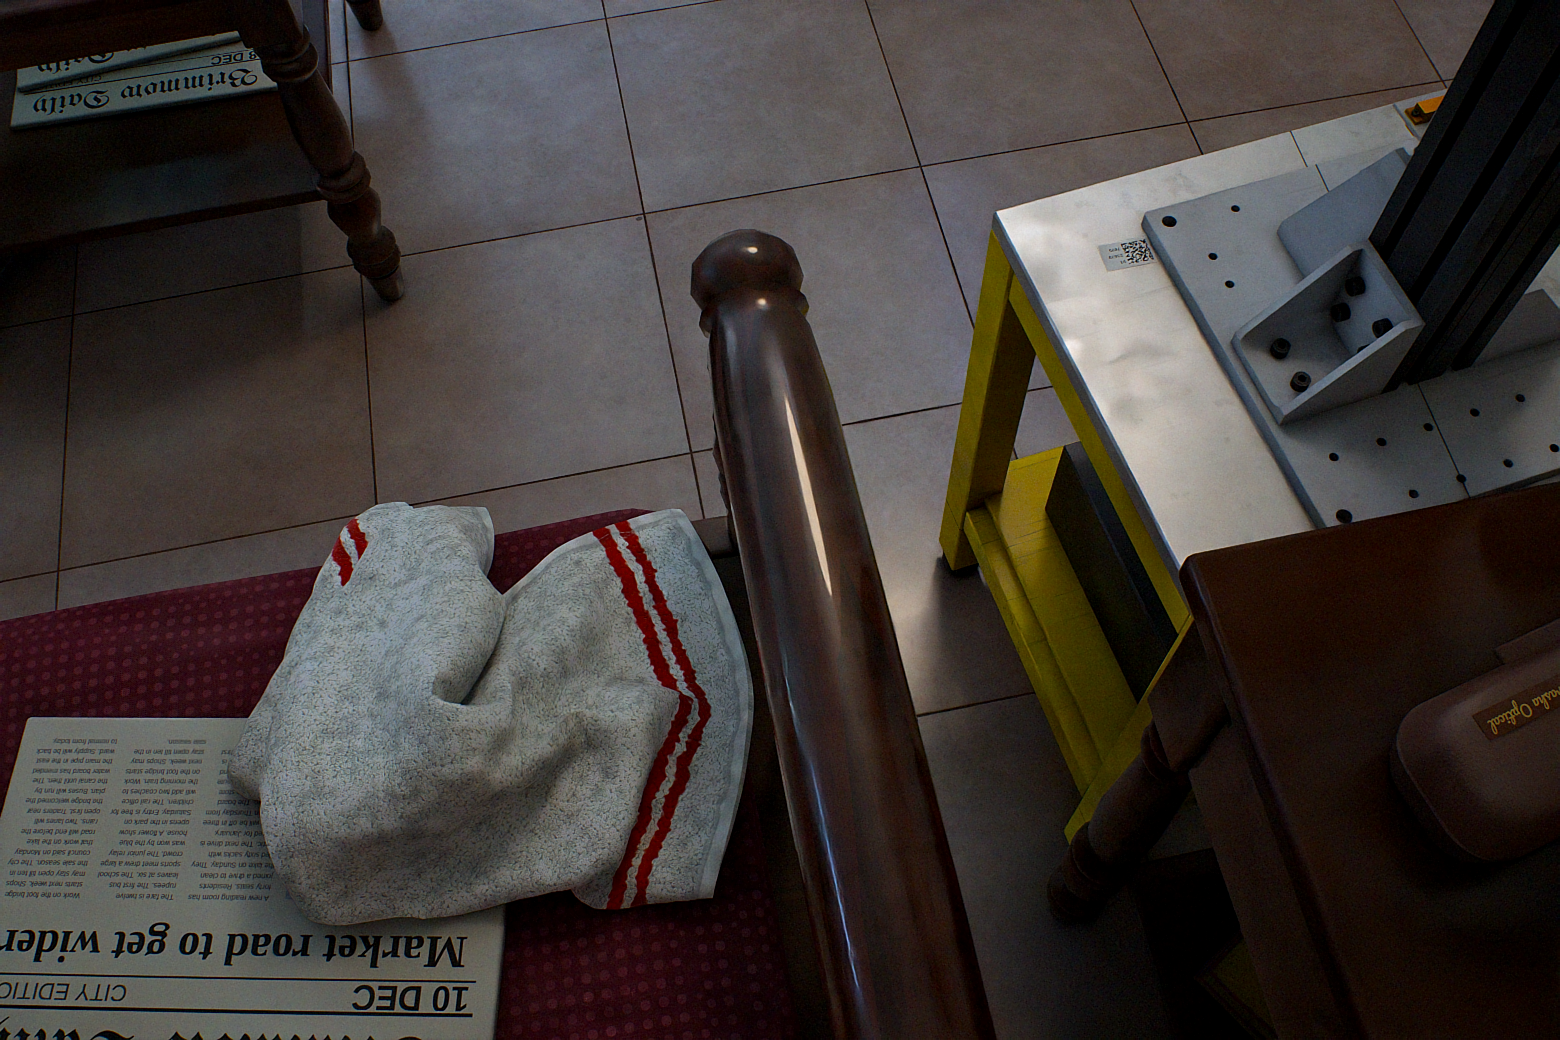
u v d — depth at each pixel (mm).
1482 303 715
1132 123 1515
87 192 1309
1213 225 834
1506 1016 507
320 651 687
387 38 1607
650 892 665
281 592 765
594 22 1610
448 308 1418
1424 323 714
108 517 1312
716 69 1568
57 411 1371
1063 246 841
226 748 709
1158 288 825
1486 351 770
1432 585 590
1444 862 534
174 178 1314
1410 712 533
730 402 620
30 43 1069
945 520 1207
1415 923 524
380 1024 640
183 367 1392
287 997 648
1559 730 504
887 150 1504
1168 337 808
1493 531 602
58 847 687
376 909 653
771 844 753
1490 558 595
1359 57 1555
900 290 1414
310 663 682
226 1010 646
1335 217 765
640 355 1384
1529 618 582
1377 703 566
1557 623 547
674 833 681
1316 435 762
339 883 643
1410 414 767
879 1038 475
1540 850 535
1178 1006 909
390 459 1334
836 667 543
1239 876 662
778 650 557
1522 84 596
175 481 1329
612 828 657
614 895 667
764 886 686
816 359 635
